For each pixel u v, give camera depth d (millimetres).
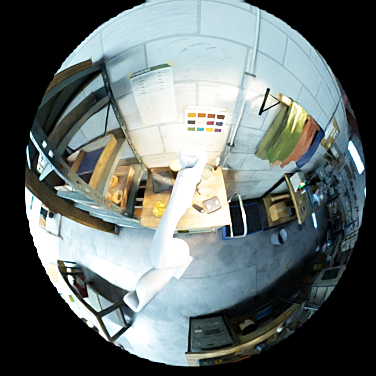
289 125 307
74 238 949
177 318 640
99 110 307
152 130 526
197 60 235
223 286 995
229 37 120
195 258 1250
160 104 399
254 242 1330
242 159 788
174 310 741
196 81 323
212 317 644
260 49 125
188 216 622
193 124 520
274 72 201
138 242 1309
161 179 743
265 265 1084
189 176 305
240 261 1192
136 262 1131
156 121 478
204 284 1031
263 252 1216
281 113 318
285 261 1021
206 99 400
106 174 353
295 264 901
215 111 454
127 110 382
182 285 1016
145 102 373
